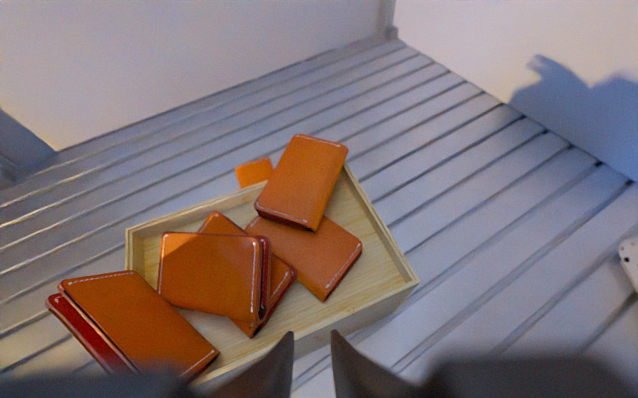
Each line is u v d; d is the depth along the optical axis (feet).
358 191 0.979
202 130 1.928
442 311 1.185
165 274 0.806
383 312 1.003
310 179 0.939
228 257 0.724
